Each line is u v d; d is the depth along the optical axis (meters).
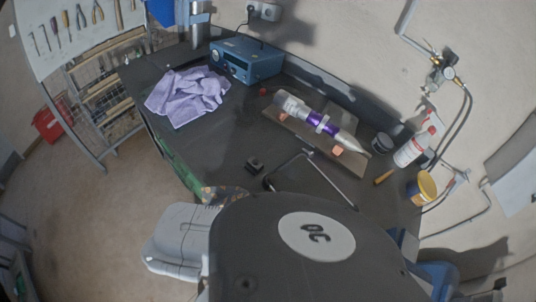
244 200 0.055
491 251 0.319
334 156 0.481
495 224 0.305
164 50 0.696
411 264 0.191
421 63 0.388
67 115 1.008
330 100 0.690
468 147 0.379
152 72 0.601
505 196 0.197
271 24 0.651
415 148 0.457
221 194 0.361
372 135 0.611
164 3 0.477
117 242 0.761
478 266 0.415
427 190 0.403
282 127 0.532
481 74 0.232
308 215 0.053
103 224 0.788
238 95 0.588
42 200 0.542
